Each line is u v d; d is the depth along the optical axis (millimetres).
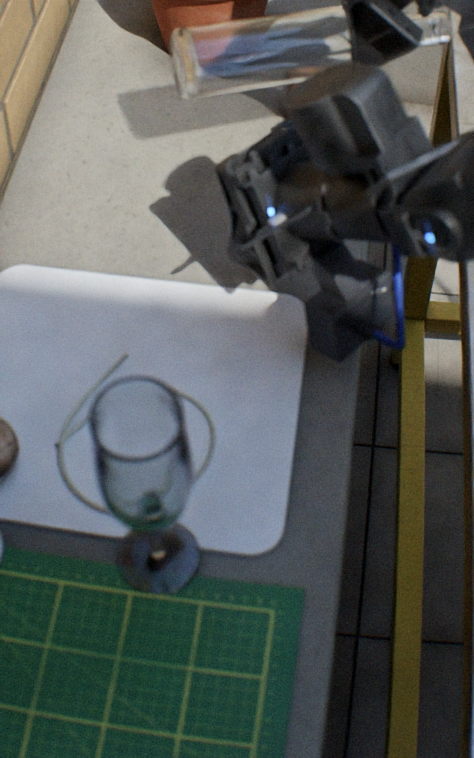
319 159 719
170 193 1007
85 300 916
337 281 811
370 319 834
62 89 1110
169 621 719
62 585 738
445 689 1313
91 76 1124
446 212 658
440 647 1356
